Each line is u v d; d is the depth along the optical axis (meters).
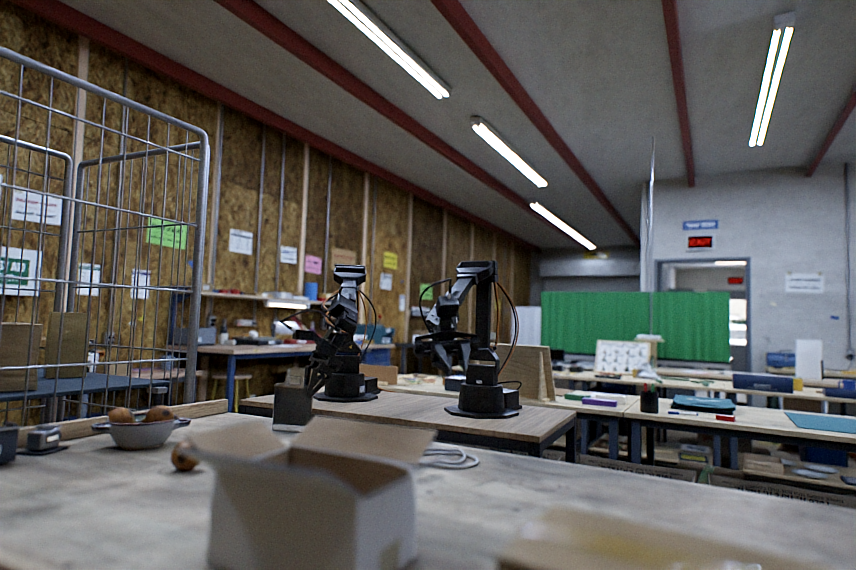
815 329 6.380
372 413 1.506
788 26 3.443
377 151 6.451
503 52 4.041
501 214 9.807
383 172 7.135
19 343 1.308
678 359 5.526
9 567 0.544
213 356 5.043
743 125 5.325
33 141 3.747
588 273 12.880
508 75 4.272
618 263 12.581
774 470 3.865
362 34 3.862
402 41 3.935
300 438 0.774
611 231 11.133
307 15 3.655
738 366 11.629
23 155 3.694
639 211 9.205
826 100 4.741
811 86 4.484
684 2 3.391
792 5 3.412
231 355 4.220
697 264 11.285
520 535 0.502
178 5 3.616
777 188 6.661
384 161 6.839
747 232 6.766
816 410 5.997
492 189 8.043
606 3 3.415
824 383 4.326
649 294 5.695
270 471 0.560
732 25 3.631
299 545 0.583
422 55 4.125
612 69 4.256
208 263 4.981
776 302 6.572
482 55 3.835
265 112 5.254
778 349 6.527
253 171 5.484
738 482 2.345
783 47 3.693
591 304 5.992
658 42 3.852
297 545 0.584
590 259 12.987
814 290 6.411
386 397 1.837
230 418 1.553
